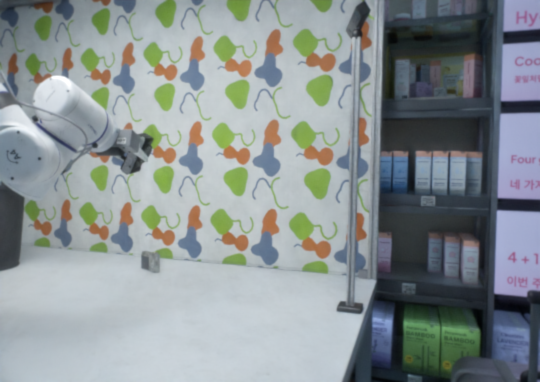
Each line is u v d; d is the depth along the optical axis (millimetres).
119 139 1110
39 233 1974
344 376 758
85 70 1875
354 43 1105
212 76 1679
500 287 1834
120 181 1828
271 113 1614
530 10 1778
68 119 903
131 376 733
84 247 1896
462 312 1765
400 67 1633
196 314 1065
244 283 1381
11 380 710
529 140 1789
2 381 706
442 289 1571
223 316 1055
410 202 1601
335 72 1527
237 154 1662
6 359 789
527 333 1560
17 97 2002
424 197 1574
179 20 1725
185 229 1742
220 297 1218
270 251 1626
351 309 1100
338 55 1523
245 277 1463
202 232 1710
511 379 1052
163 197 1760
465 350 1562
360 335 1002
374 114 1454
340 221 1531
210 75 1683
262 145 1624
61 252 1842
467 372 1106
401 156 1621
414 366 1623
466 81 1564
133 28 1792
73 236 1908
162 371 754
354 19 1081
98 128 1011
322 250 1551
